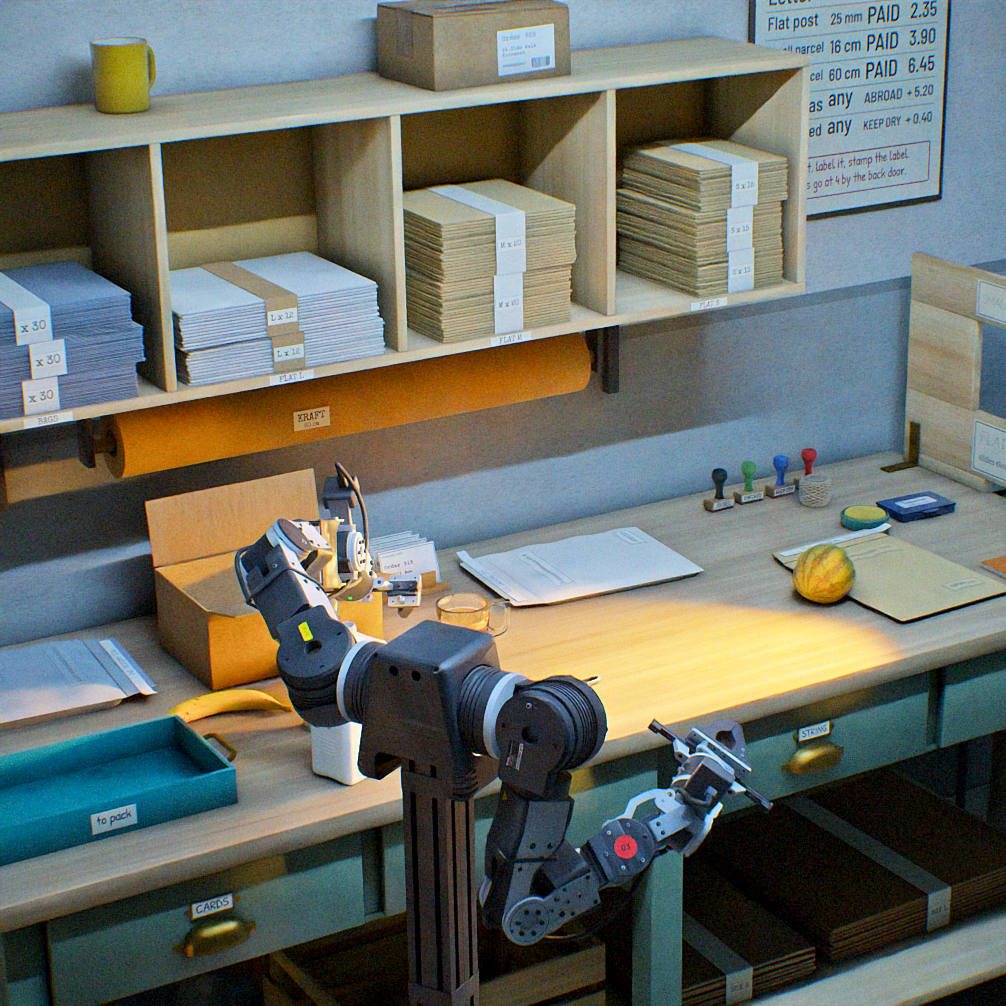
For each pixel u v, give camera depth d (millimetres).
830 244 4095
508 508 3902
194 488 3584
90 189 3318
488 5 3390
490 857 2587
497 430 3844
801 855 3968
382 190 3322
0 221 3280
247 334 3245
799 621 3524
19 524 3450
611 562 3710
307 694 2656
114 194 3236
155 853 2858
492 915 2602
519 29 3386
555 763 2501
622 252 3809
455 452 3814
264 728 3194
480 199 3503
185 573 3455
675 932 3354
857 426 4253
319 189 3506
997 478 4017
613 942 3732
